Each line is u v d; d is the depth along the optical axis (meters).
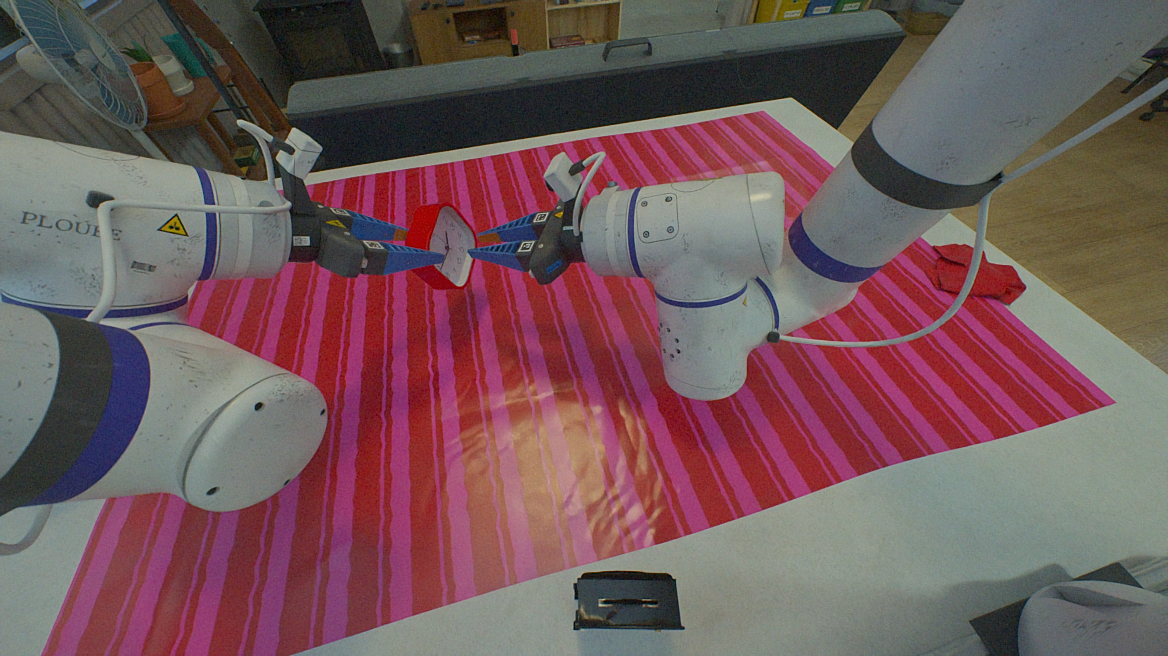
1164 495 0.482
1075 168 2.387
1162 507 0.474
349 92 1.017
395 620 0.427
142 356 0.220
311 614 0.432
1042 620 0.365
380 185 0.929
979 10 0.241
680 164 0.949
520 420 0.562
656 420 0.558
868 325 0.647
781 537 0.467
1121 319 1.701
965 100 0.259
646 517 0.482
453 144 1.162
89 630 0.427
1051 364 0.595
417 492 0.507
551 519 0.484
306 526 0.486
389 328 0.670
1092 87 0.233
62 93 1.412
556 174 0.394
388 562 0.461
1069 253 1.951
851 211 0.354
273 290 0.731
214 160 2.141
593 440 0.543
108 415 0.198
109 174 0.281
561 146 1.014
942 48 0.265
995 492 0.490
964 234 0.777
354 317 0.687
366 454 0.538
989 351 0.612
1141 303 1.751
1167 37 3.051
